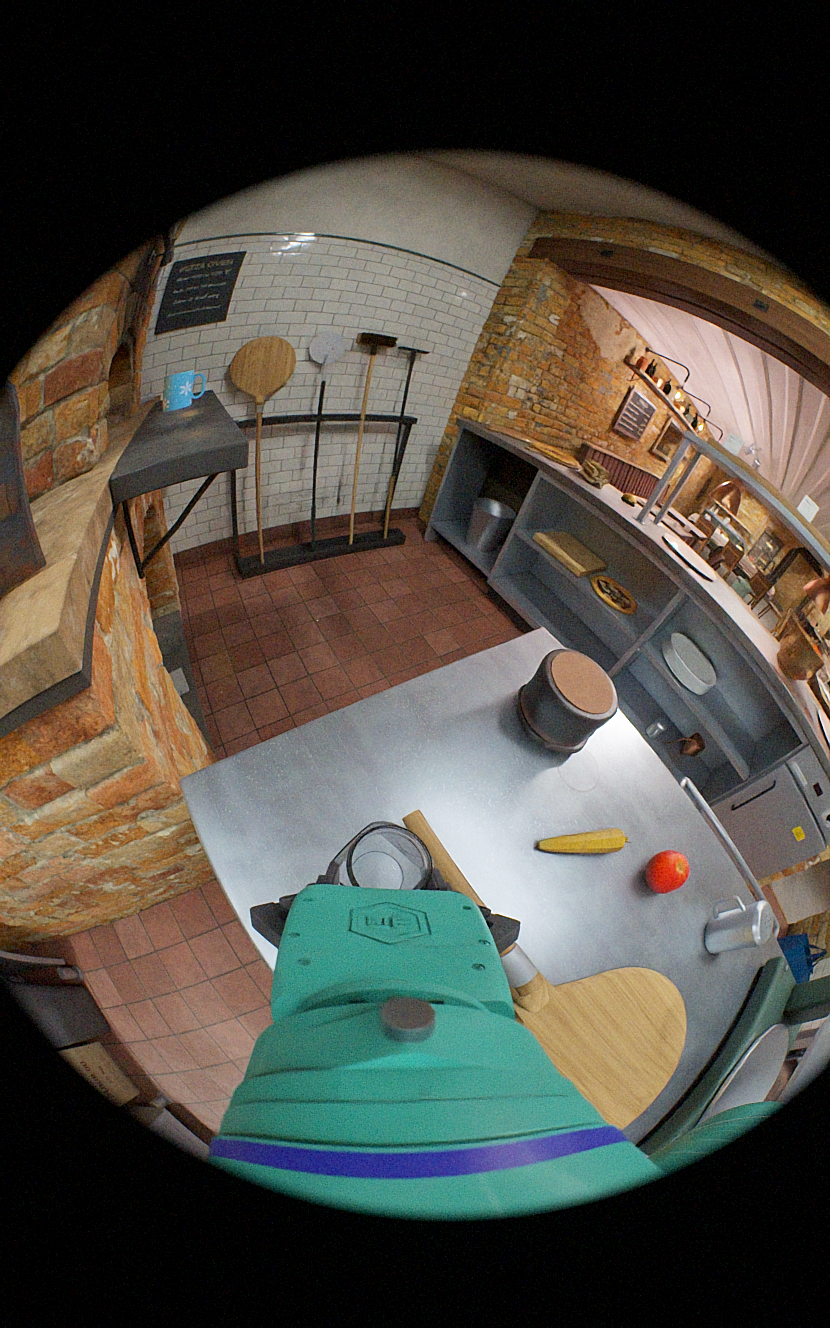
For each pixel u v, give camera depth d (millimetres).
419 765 393
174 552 1497
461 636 1888
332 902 145
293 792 329
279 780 331
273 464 1531
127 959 503
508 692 501
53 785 205
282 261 477
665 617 1300
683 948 312
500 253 807
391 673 1601
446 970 100
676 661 1357
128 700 324
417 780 381
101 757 255
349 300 883
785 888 1422
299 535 2053
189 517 1414
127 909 578
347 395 1428
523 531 1763
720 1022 219
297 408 1329
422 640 1784
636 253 418
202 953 674
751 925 257
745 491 6088
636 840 408
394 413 1699
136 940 574
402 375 1480
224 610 1518
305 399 1309
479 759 421
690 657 1410
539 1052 51
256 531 1812
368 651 1640
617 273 627
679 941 319
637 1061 188
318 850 302
